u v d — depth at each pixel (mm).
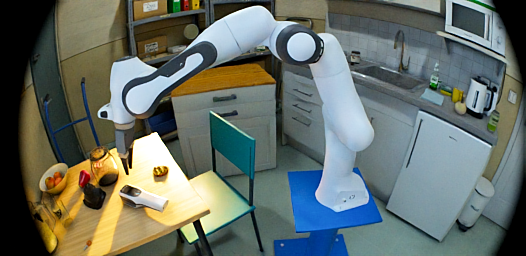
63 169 777
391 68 1770
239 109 1753
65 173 772
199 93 1604
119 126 568
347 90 645
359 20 1859
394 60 1746
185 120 1665
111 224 621
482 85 907
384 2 1448
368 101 1490
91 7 1544
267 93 1757
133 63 518
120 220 645
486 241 1065
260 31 530
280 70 2805
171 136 2430
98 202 688
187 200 766
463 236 1207
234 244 1406
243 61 2944
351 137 655
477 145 895
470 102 1007
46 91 1053
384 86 1333
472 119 967
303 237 1457
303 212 855
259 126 1875
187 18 2387
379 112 1447
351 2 1846
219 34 507
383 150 1509
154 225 652
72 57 1625
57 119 1275
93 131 1096
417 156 1261
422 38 1458
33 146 696
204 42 486
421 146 1220
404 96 1224
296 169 2093
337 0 1950
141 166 919
